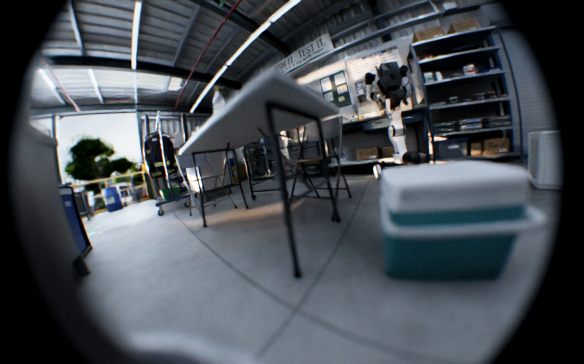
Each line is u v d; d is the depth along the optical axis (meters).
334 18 2.280
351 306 0.325
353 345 0.216
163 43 2.138
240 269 0.585
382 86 1.329
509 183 0.155
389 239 0.376
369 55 2.059
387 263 0.389
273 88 0.385
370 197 1.176
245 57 3.551
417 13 1.354
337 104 2.717
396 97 1.181
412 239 0.323
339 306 0.336
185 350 0.105
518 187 0.139
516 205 0.143
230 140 1.018
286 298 0.405
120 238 0.987
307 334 0.271
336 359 0.194
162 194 1.901
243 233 0.958
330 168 3.060
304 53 2.821
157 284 0.469
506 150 0.868
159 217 1.651
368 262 0.483
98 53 1.429
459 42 1.000
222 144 1.101
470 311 0.155
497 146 0.954
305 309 0.351
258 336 0.279
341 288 0.401
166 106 4.502
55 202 0.329
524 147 0.760
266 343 0.258
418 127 1.900
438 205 0.272
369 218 0.828
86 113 2.594
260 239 0.846
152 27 1.629
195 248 0.802
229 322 0.324
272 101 0.480
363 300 0.332
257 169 4.735
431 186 0.279
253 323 0.320
